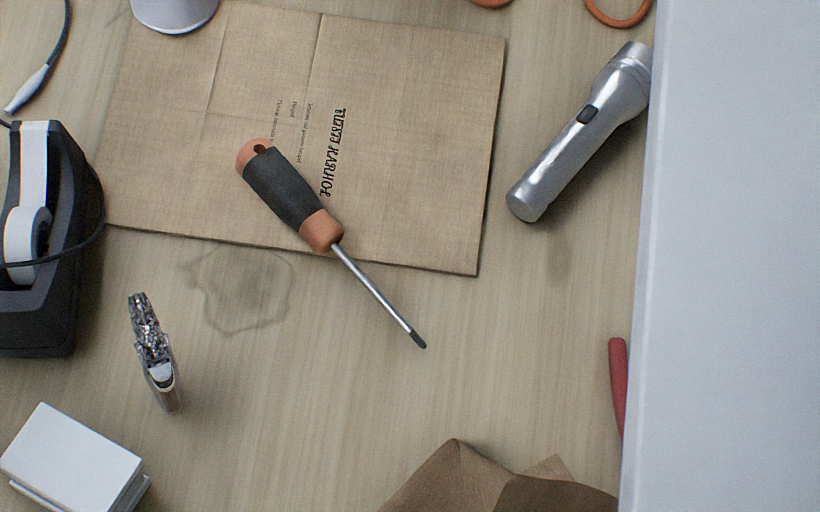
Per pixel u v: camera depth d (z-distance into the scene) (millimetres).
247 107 1117
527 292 1061
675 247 386
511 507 918
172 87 1122
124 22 1153
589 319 1053
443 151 1105
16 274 1005
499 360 1037
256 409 1015
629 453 369
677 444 362
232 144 1102
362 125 1113
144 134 1103
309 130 1110
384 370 1031
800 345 375
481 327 1048
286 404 1018
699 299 379
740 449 362
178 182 1086
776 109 405
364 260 1065
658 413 365
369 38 1148
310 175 1093
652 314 377
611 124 1093
